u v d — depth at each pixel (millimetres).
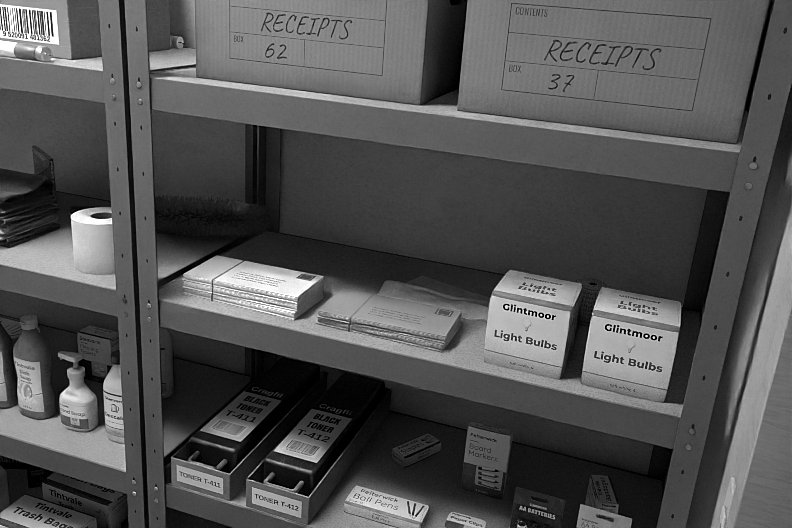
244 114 1188
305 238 1721
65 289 1419
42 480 2039
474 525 1392
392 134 1117
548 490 1550
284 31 1190
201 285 1363
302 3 1167
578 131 1043
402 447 1610
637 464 1642
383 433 1699
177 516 1969
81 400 1603
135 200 1301
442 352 1242
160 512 1505
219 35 1227
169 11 1693
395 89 1161
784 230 995
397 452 1594
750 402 1007
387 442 1667
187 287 1375
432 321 1286
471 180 1577
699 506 1313
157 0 1554
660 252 1493
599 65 1052
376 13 1136
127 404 1448
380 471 1569
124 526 1908
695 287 1473
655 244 1492
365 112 1121
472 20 1089
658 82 1034
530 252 1581
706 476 1294
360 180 1660
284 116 1166
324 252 1644
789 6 903
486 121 1065
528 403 1173
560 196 1526
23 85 1312
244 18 1205
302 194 1718
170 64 1398
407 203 1640
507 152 1068
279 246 1659
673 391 1175
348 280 1504
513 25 1073
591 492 1411
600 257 1536
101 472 1532
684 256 1481
